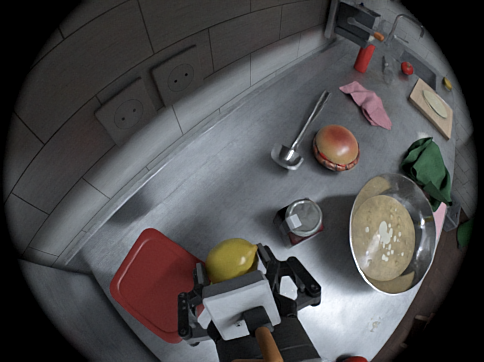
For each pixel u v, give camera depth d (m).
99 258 0.398
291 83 0.563
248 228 0.444
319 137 0.472
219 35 0.307
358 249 0.365
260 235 0.436
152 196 0.430
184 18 0.236
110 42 0.184
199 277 0.218
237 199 0.472
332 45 0.599
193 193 0.481
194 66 0.310
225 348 0.117
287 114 0.575
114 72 0.221
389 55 0.789
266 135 0.544
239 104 0.461
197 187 0.487
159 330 0.248
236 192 0.479
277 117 0.571
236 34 0.330
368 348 0.296
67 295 0.254
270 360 0.059
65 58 0.148
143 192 0.397
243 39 0.352
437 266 1.078
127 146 0.329
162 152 0.413
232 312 0.099
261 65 0.455
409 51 0.869
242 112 0.483
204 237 0.437
